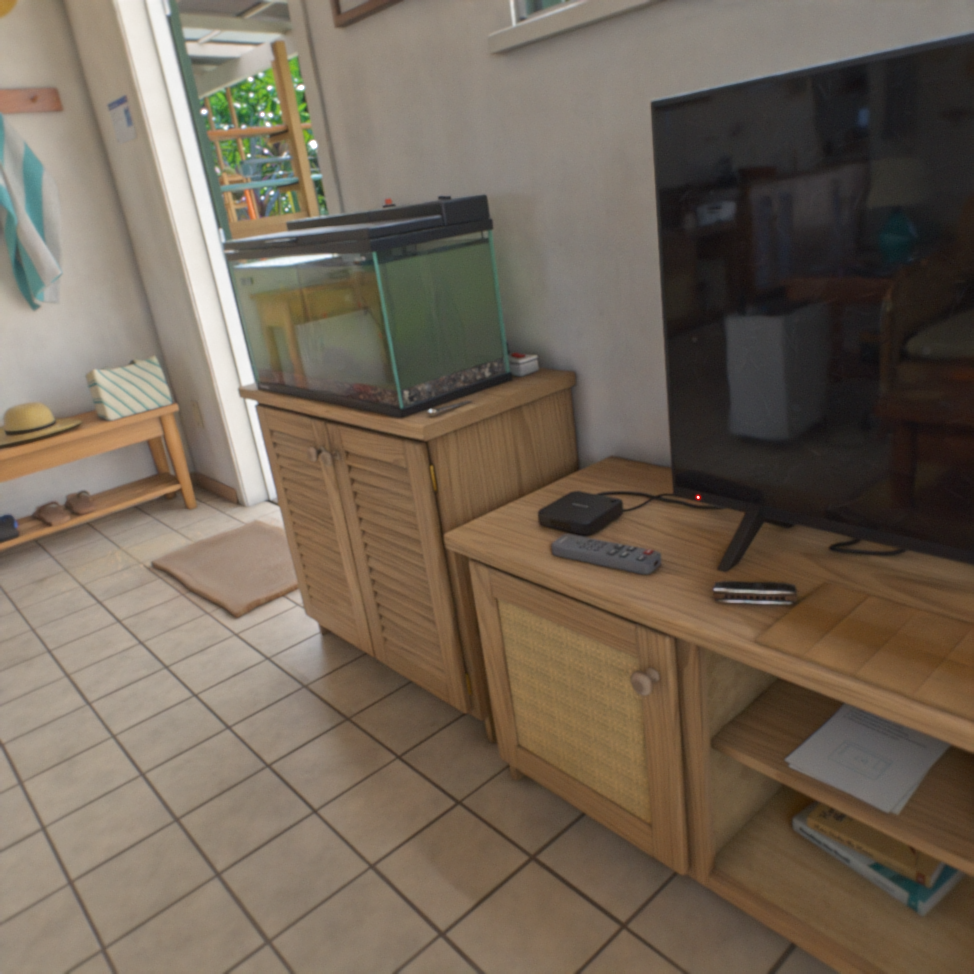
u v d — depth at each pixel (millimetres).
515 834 1438
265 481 3299
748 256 1020
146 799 1663
